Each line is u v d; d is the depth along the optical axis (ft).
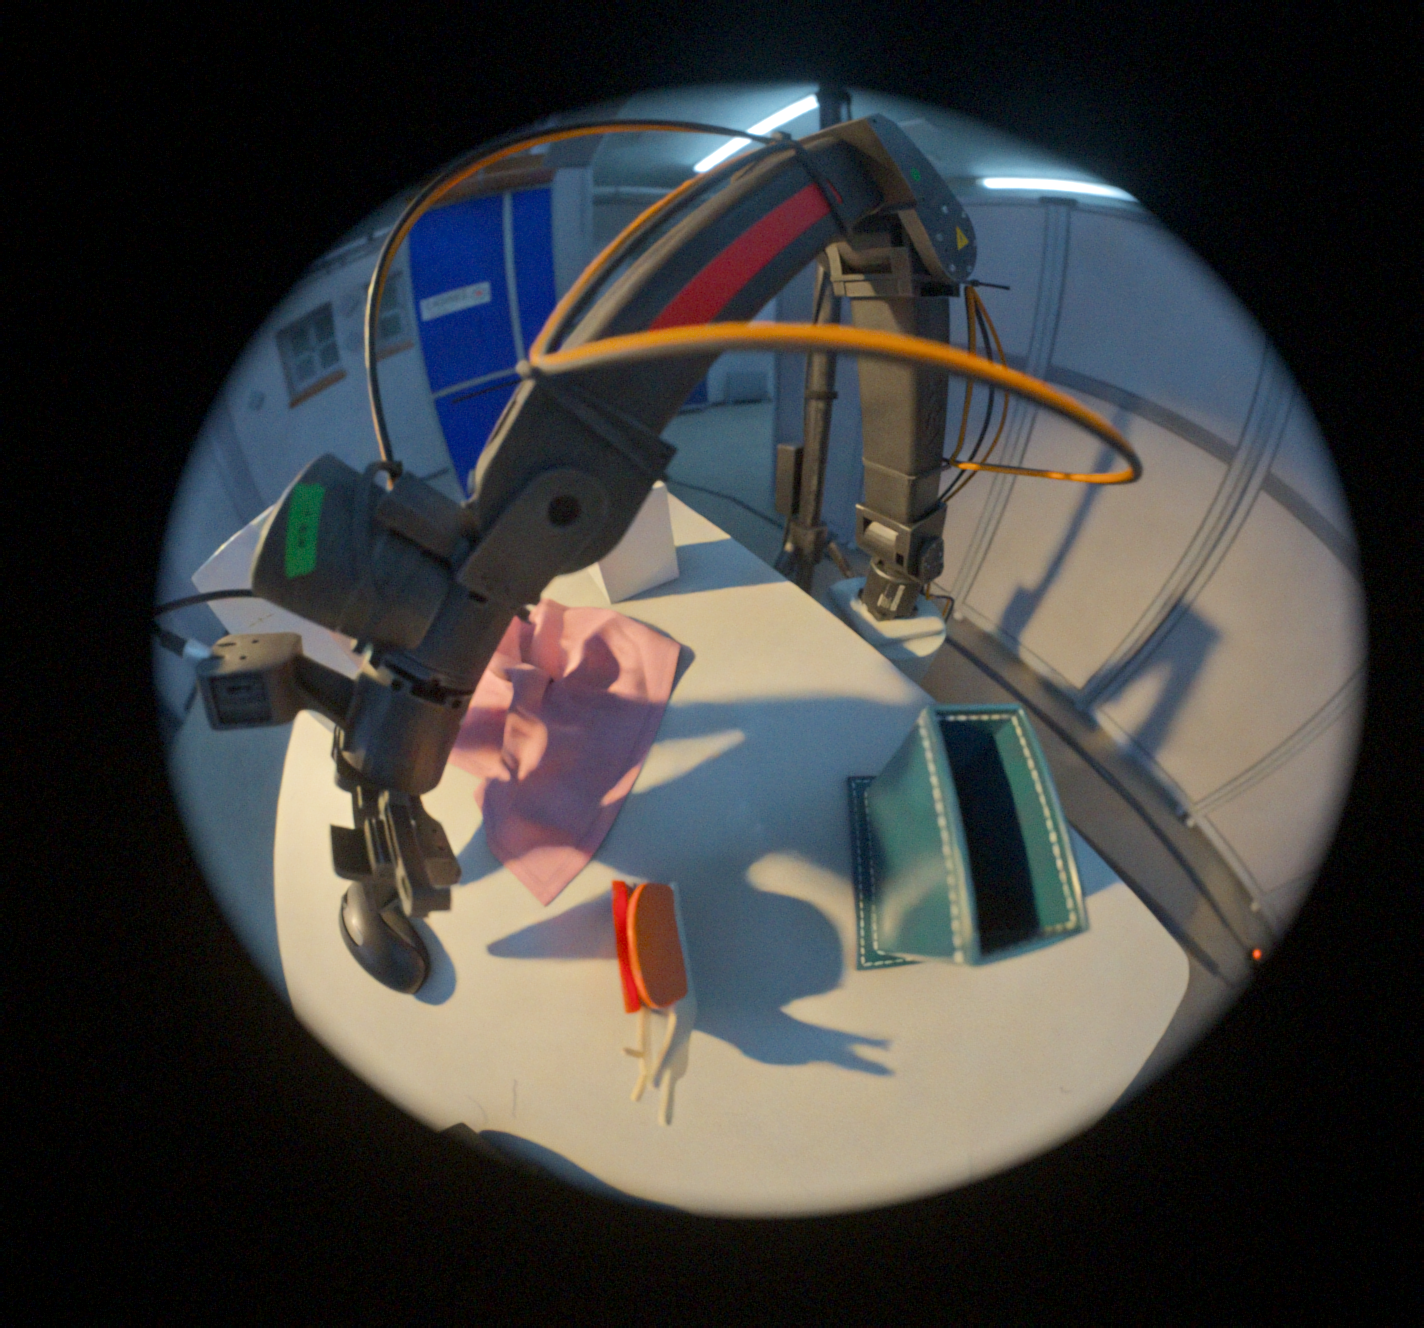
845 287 0.466
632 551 1.013
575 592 1.132
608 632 0.933
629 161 3.884
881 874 0.487
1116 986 0.278
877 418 0.717
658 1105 0.229
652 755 0.728
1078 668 3.382
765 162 0.207
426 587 0.315
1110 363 1.611
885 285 0.412
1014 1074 0.213
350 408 7.428
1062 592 3.263
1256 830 1.253
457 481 4.066
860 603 1.350
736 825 0.627
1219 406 0.943
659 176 5.361
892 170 0.165
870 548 1.083
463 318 2.466
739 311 0.318
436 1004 0.272
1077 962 0.352
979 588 4.260
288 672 0.205
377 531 0.249
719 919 0.499
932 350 0.170
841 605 1.351
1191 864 1.828
